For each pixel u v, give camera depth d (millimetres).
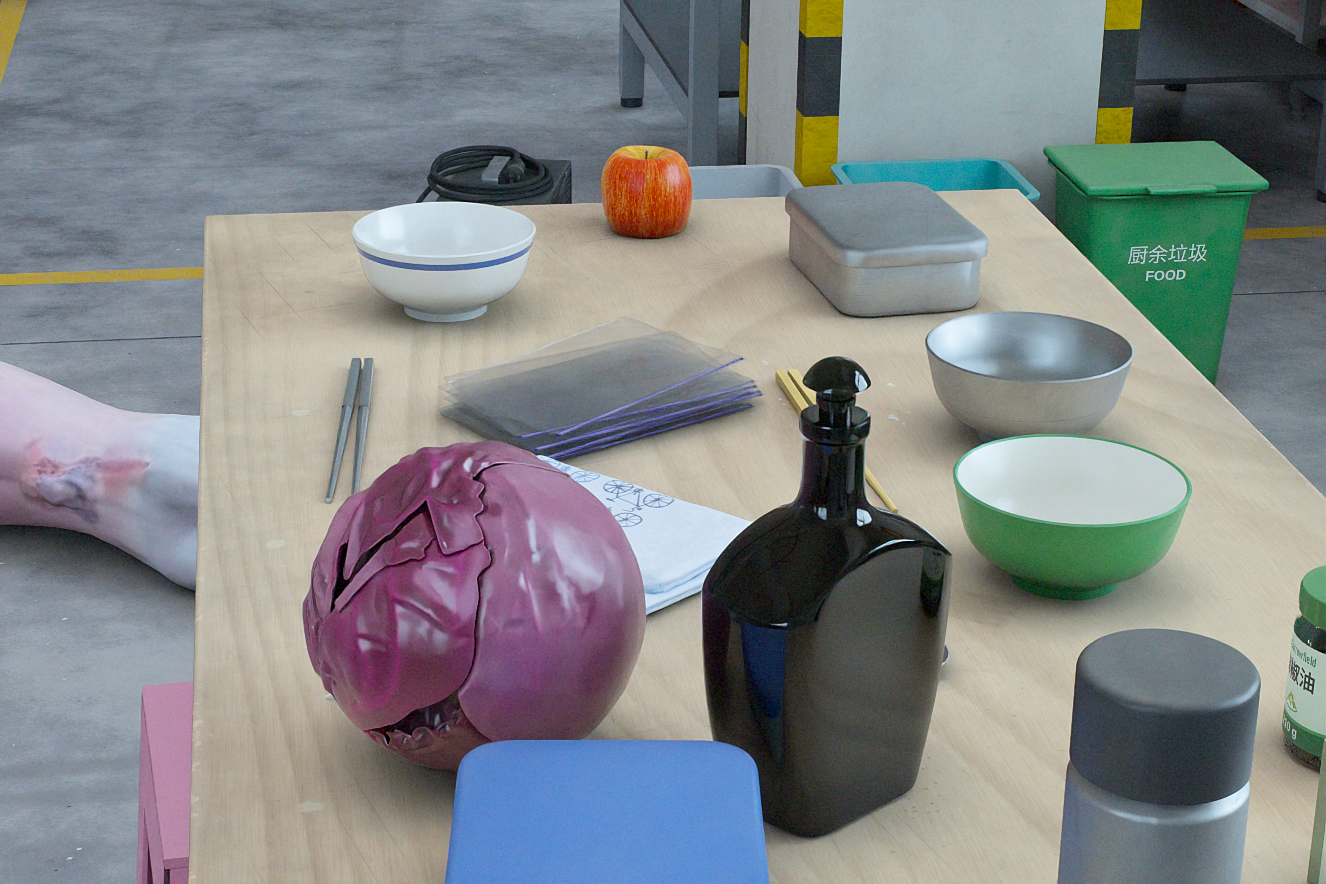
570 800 1123
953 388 1657
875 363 1830
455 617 1186
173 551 3136
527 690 1197
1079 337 1733
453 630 1186
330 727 1320
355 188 4803
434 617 1185
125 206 4677
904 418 1731
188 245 4468
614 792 1130
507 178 3779
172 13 6132
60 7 6174
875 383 1793
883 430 1711
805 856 1209
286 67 5657
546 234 2102
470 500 1205
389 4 6255
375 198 4745
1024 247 2086
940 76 3826
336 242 2075
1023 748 1309
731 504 1593
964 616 1450
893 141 3853
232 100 5387
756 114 4193
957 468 1489
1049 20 3820
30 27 5976
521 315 1916
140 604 3144
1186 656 954
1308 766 1295
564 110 5348
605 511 1264
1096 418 1656
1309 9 5256
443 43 5887
